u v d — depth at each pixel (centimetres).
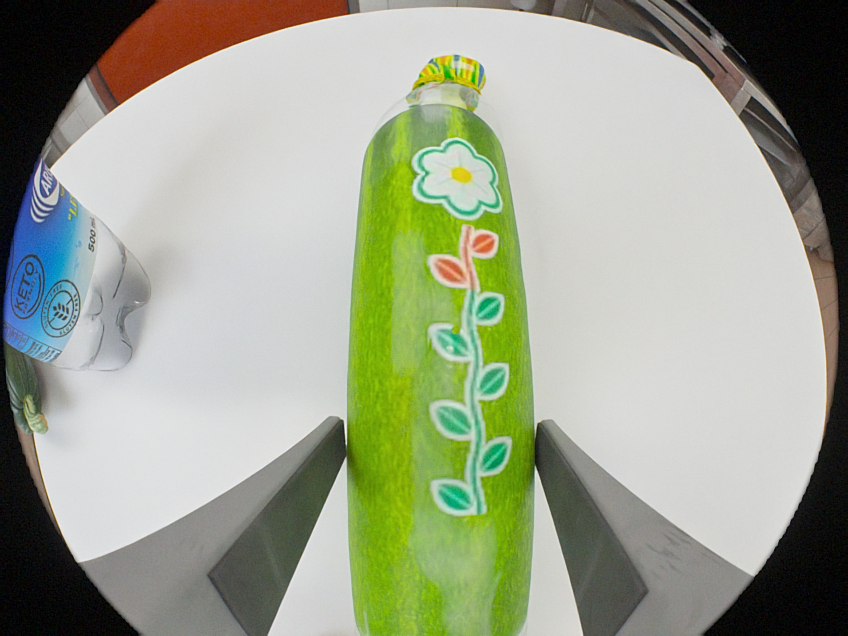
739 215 15.7
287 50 18.8
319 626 10.3
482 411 7.8
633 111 17.4
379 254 9.3
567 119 16.7
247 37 75.6
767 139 51.0
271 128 16.4
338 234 14.6
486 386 8.0
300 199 15.1
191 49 70.0
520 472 8.0
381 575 7.1
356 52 18.3
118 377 12.9
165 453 12.1
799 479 10.6
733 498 11.3
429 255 8.7
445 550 6.9
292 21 75.1
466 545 6.9
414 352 8.2
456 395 7.8
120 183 16.0
